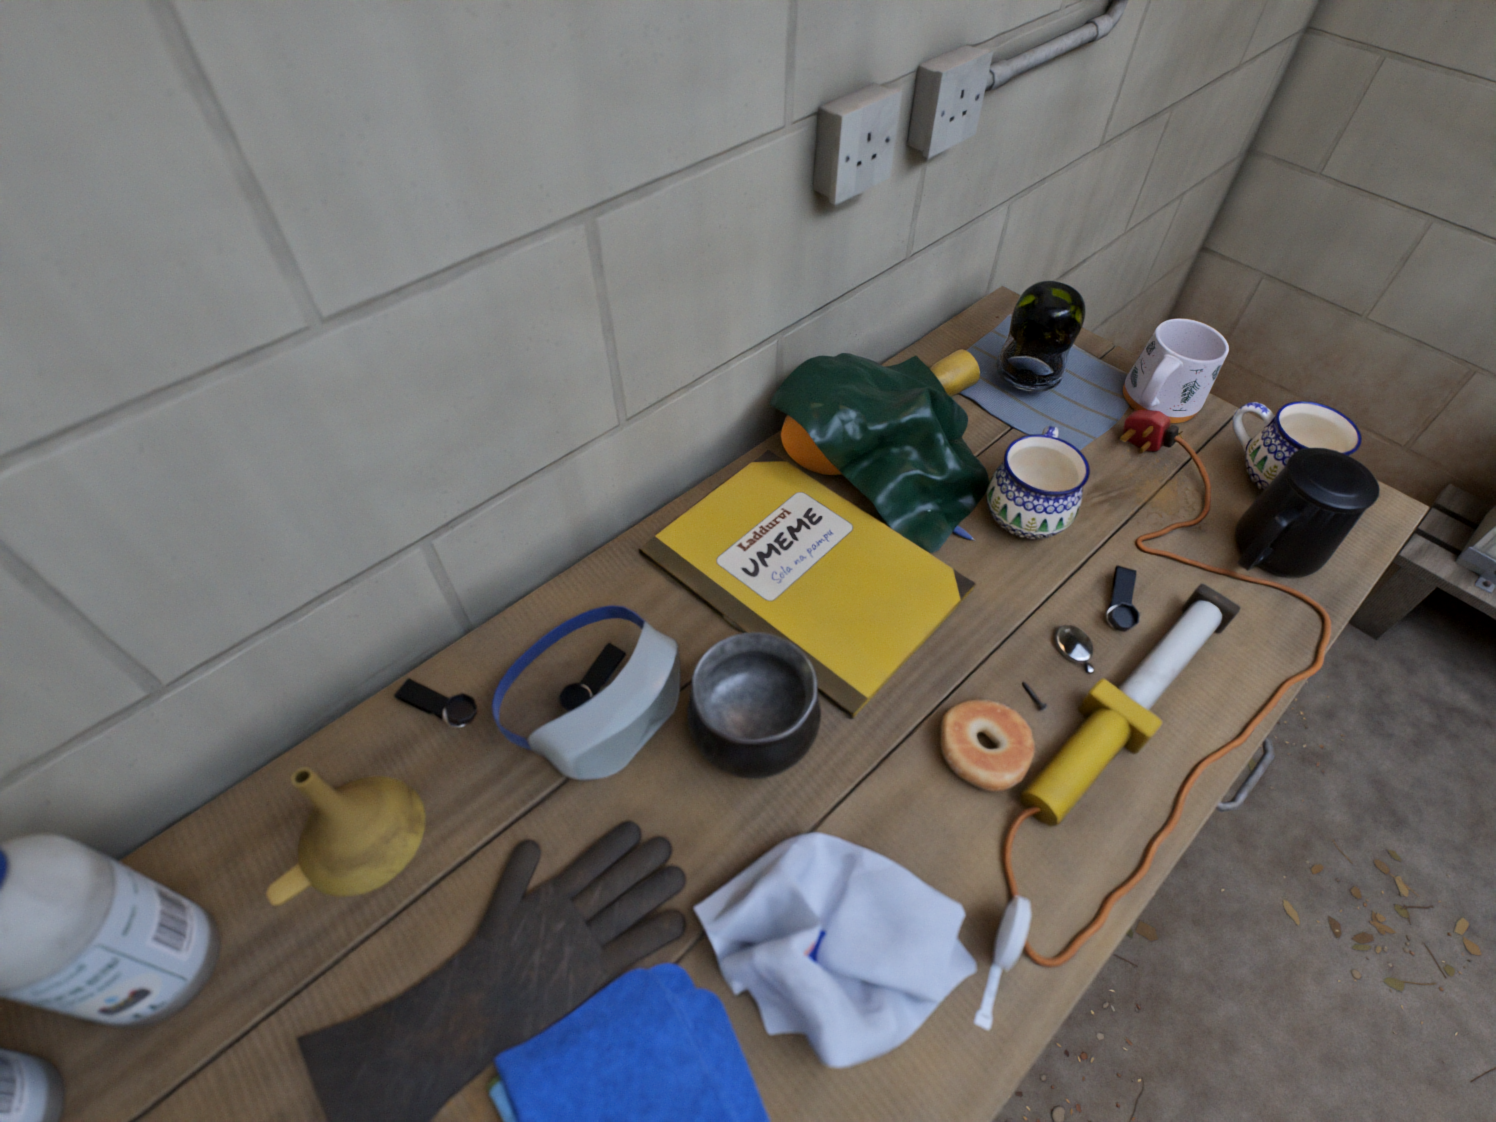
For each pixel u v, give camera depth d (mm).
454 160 562
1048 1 936
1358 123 1591
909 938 622
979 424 1030
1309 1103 1259
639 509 952
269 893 660
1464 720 1677
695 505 921
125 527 550
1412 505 954
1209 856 1494
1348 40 1535
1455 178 1530
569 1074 575
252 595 651
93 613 569
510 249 632
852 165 808
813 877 658
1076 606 855
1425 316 1683
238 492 592
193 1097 577
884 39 785
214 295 506
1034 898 671
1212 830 1524
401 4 485
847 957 616
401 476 685
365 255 557
